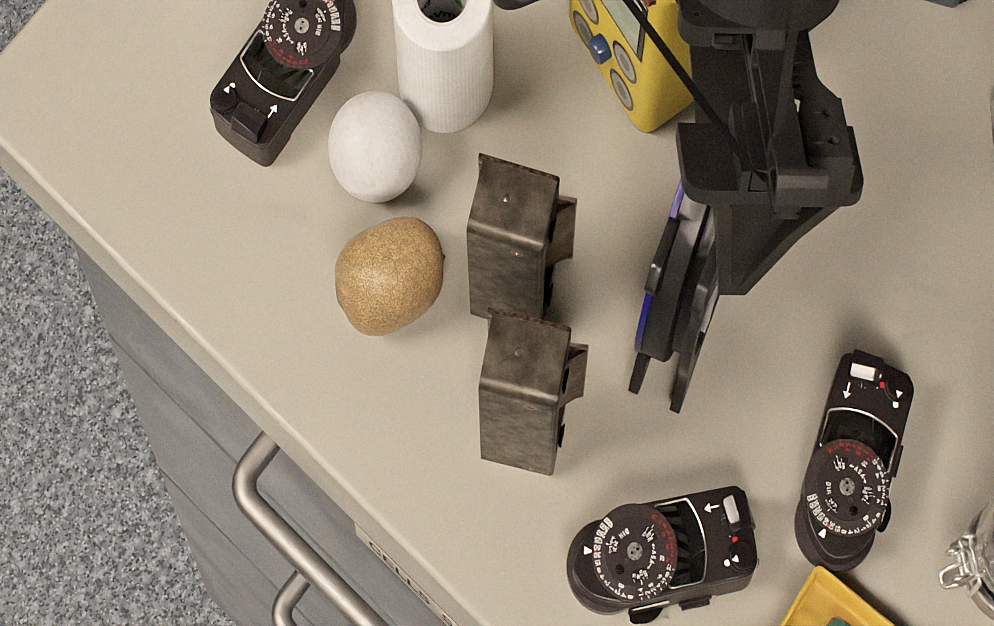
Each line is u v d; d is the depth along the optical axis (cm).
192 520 152.9
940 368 99.5
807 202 71.5
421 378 99.2
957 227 101.6
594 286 100.6
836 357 99.7
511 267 93.0
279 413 98.7
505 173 91.2
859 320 100.2
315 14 102.2
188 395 121.7
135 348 123.9
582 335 99.9
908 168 102.4
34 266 195.3
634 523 94.9
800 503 96.4
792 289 100.6
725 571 94.5
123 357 128.8
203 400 119.4
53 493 189.2
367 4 104.7
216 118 101.2
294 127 102.3
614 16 97.1
